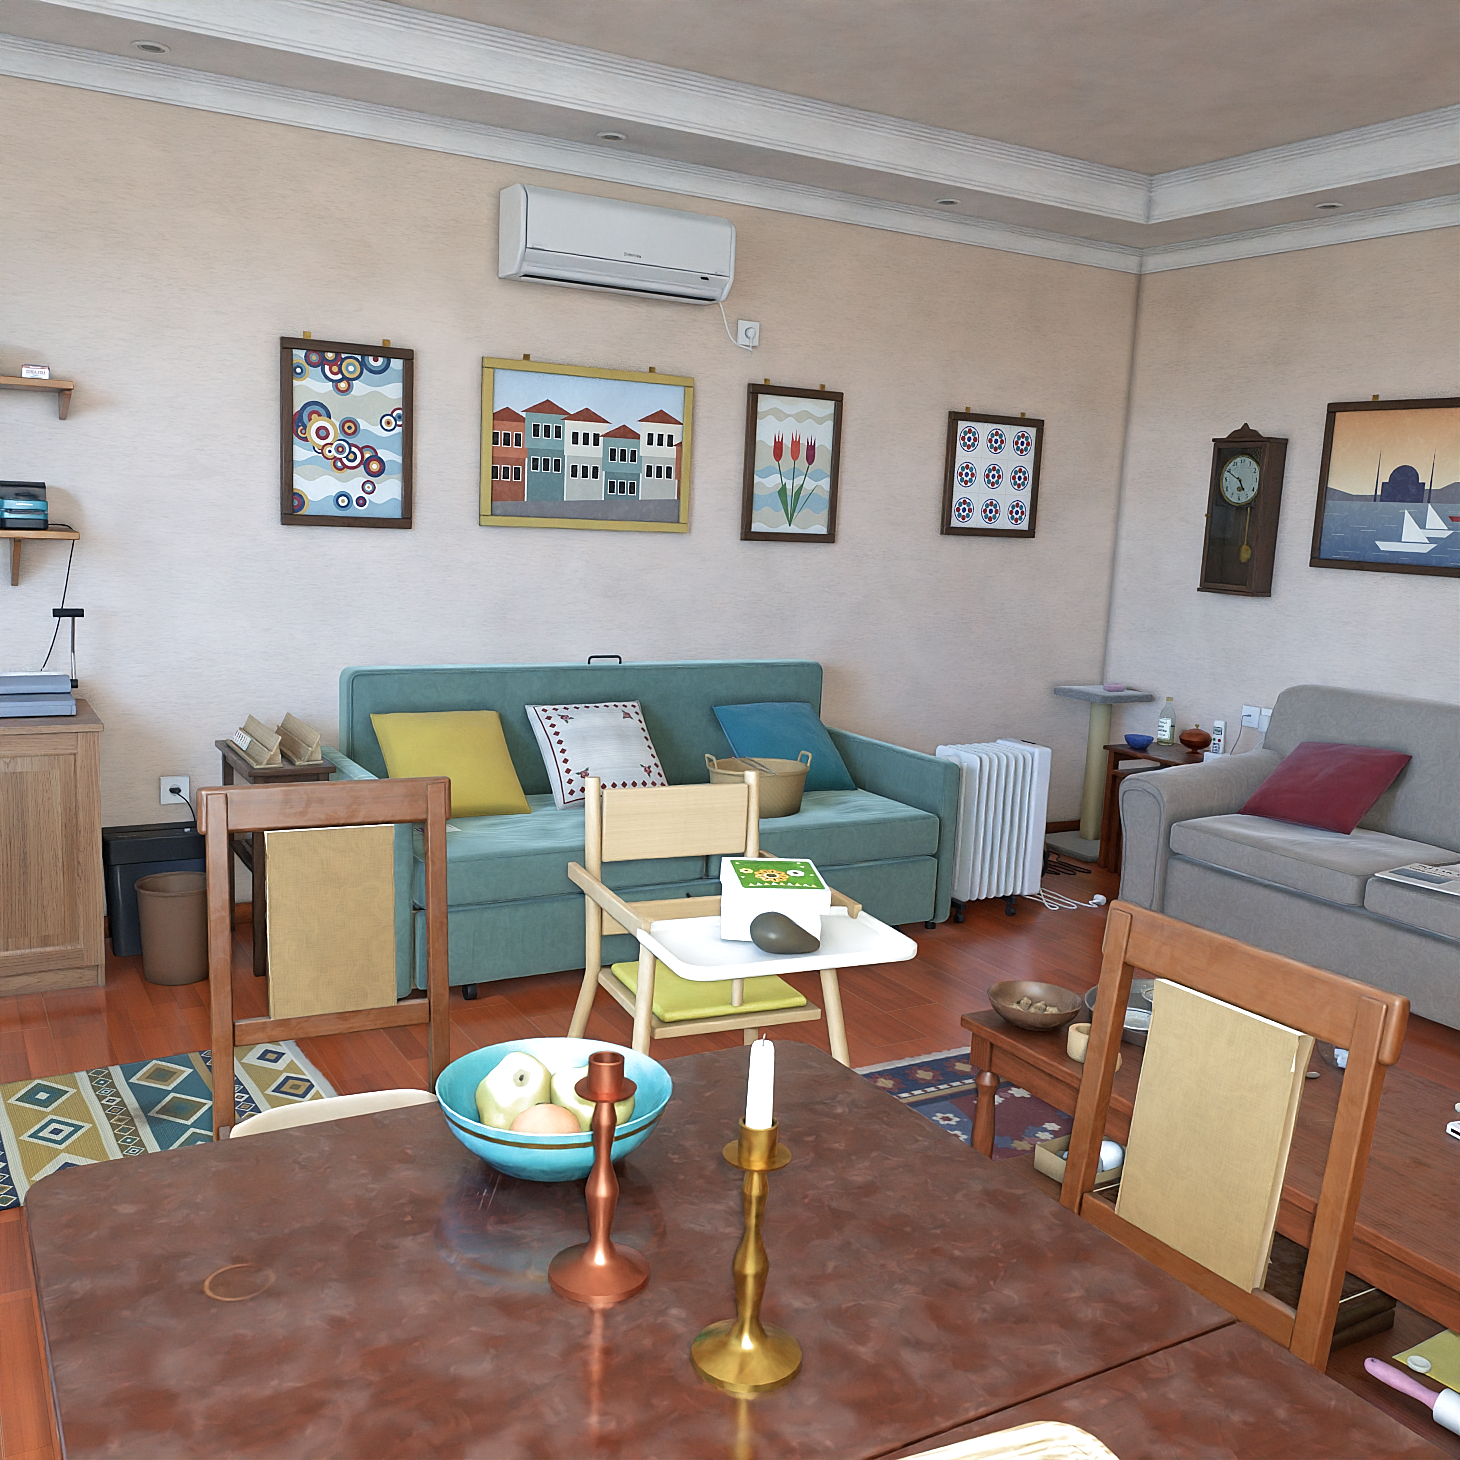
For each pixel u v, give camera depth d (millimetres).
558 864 3980
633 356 4912
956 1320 1169
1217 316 5703
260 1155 1397
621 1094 1170
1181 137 4755
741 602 5301
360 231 4375
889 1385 1078
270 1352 1082
